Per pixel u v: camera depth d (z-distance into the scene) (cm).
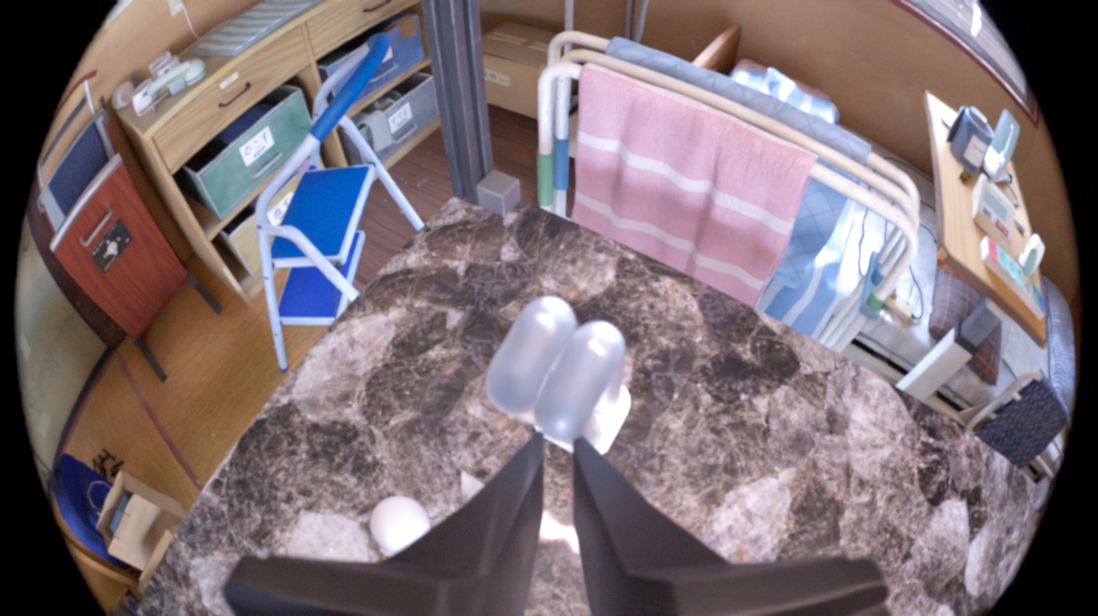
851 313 67.8
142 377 137.4
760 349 52.2
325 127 72.9
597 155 69.0
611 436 20.4
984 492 40.0
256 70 110.5
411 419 48.1
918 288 108.9
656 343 52.7
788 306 115.3
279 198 147.0
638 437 47.2
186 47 117.7
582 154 70.2
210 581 36.9
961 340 76.3
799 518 41.9
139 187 129.8
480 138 56.8
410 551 7.0
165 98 94.6
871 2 111.3
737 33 145.4
